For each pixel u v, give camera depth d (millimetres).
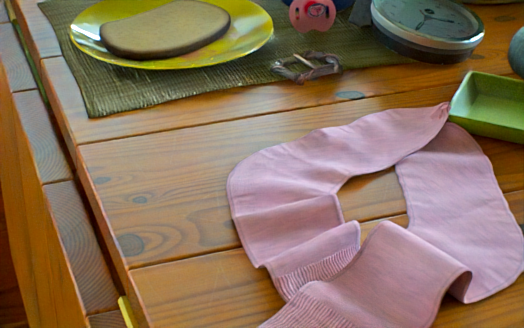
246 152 772
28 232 1007
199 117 820
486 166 744
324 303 596
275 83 875
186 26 933
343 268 637
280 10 1015
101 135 793
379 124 803
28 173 880
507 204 706
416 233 668
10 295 1610
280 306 611
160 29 926
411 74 893
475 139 792
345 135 783
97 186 728
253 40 917
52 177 795
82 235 726
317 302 598
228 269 643
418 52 886
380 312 600
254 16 964
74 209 756
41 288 966
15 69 966
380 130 795
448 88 869
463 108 815
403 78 886
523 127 798
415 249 618
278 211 671
